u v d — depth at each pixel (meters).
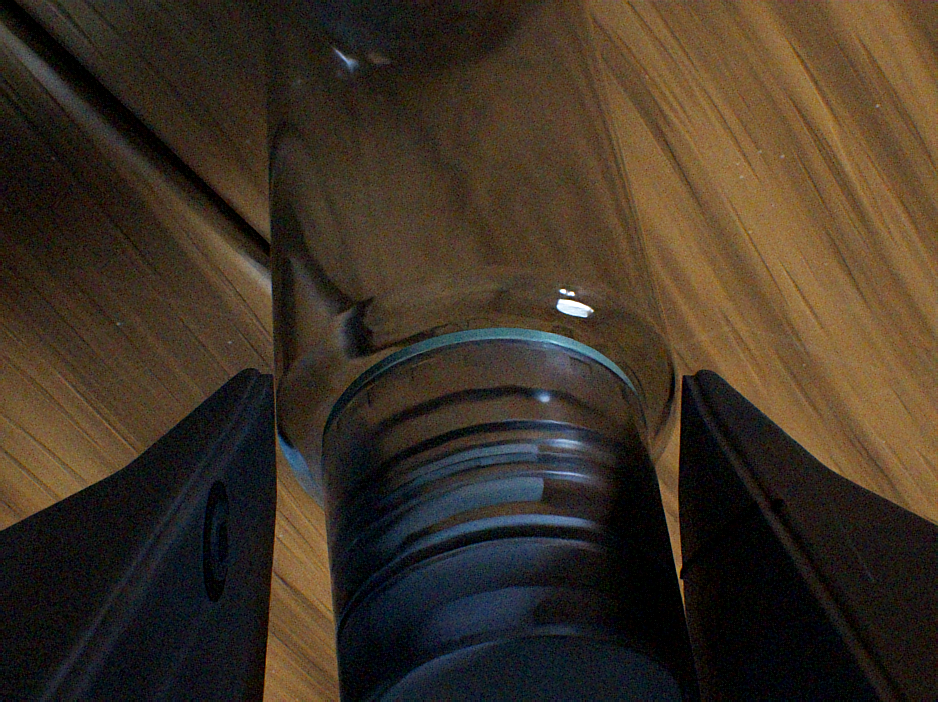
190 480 0.119
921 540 0.108
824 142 0.224
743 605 0.121
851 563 0.104
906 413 0.265
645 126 0.219
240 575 0.131
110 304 0.232
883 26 0.212
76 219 0.220
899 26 0.212
